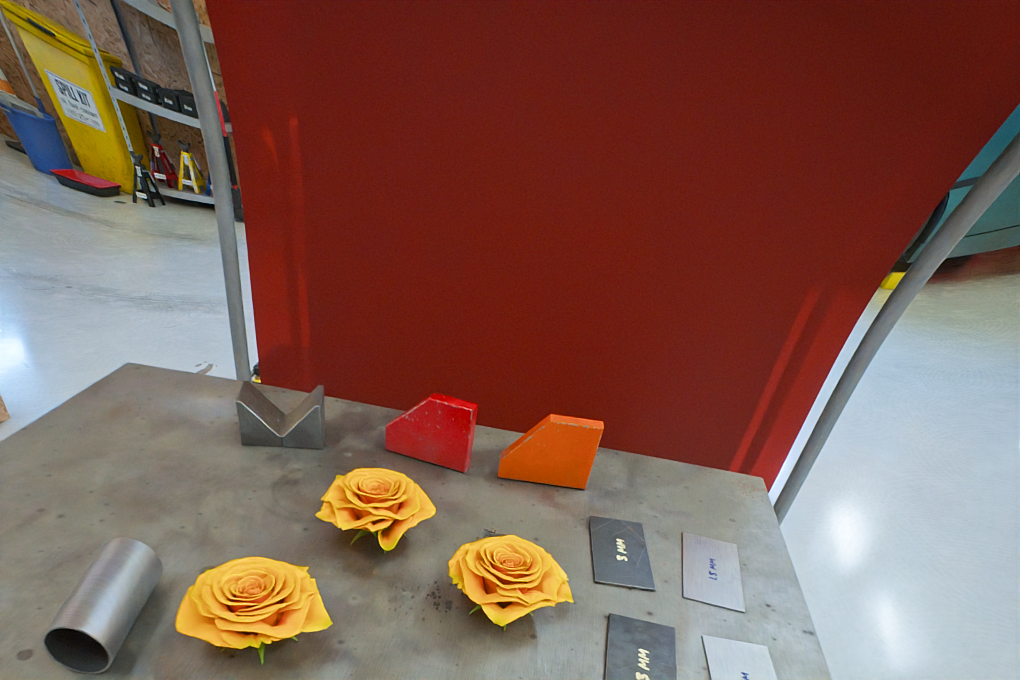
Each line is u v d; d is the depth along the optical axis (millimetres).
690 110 694
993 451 2940
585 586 499
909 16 663
